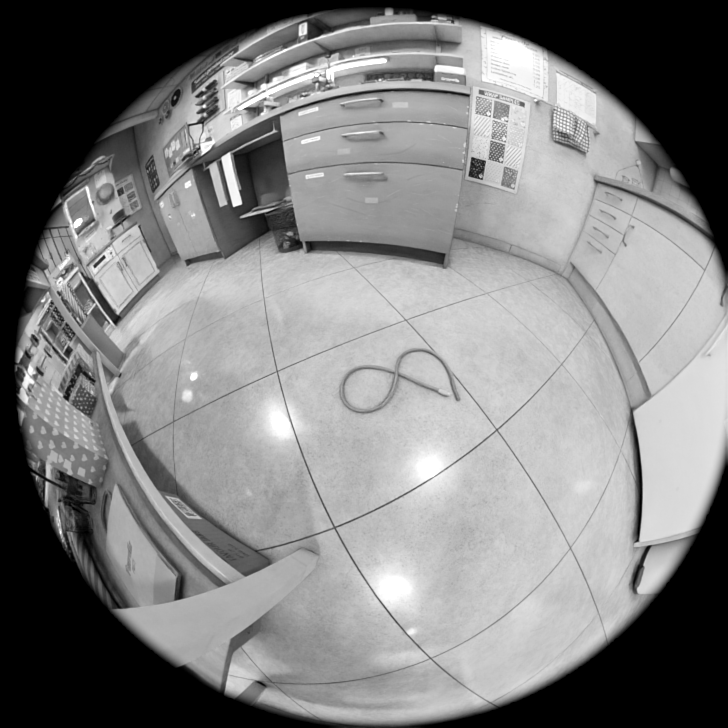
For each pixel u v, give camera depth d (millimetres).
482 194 904
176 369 575
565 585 150
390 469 412
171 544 96
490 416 475
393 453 433
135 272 964
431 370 562
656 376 269
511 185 760
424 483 392
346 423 476
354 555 299
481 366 568
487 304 751
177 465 369
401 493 380
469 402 501
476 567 262
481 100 333
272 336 652
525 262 1096
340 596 236
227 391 523
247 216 1220
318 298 768
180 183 584
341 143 498
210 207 850
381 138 460
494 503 347
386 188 653
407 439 451
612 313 567
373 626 186
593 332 692
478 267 955
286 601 211
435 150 459
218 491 352
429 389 527
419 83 201
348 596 237
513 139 488
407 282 827
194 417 465
